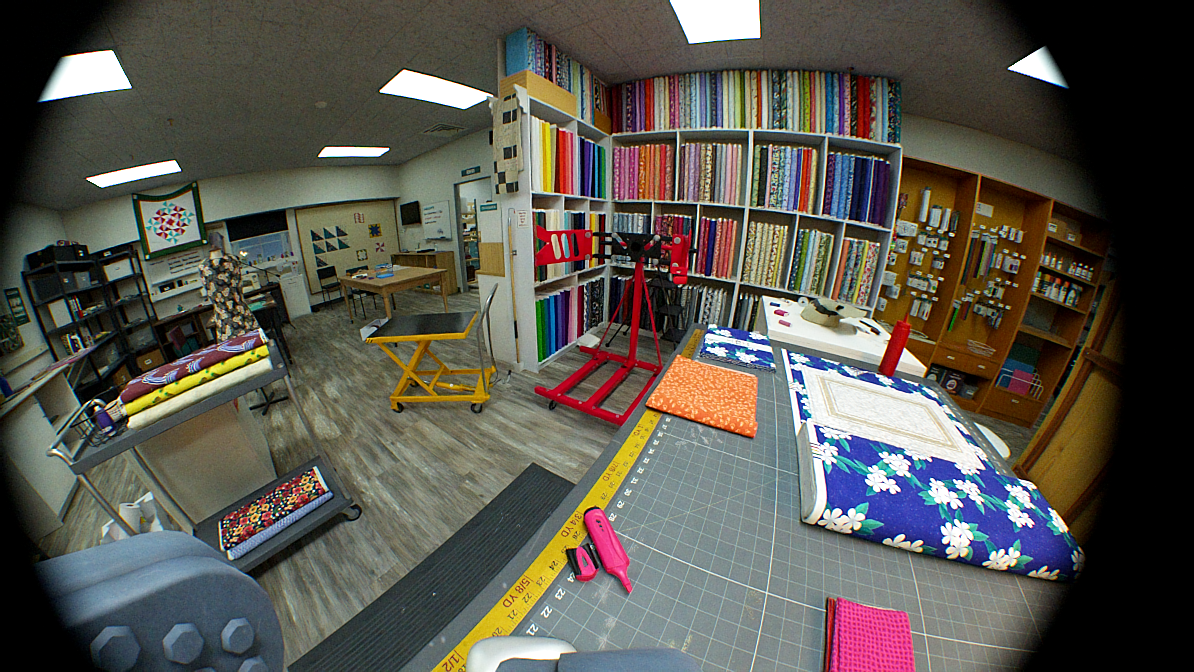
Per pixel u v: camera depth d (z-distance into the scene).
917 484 0.246
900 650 0.106
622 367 2.421
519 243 2.185
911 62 0.782
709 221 2.487
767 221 2.366
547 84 1.786
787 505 0.333
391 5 1.022
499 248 2.328
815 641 0.163
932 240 1.469
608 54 1.856
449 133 3.861
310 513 1.012
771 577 0.245
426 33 1.392
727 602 0.232
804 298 1.179
